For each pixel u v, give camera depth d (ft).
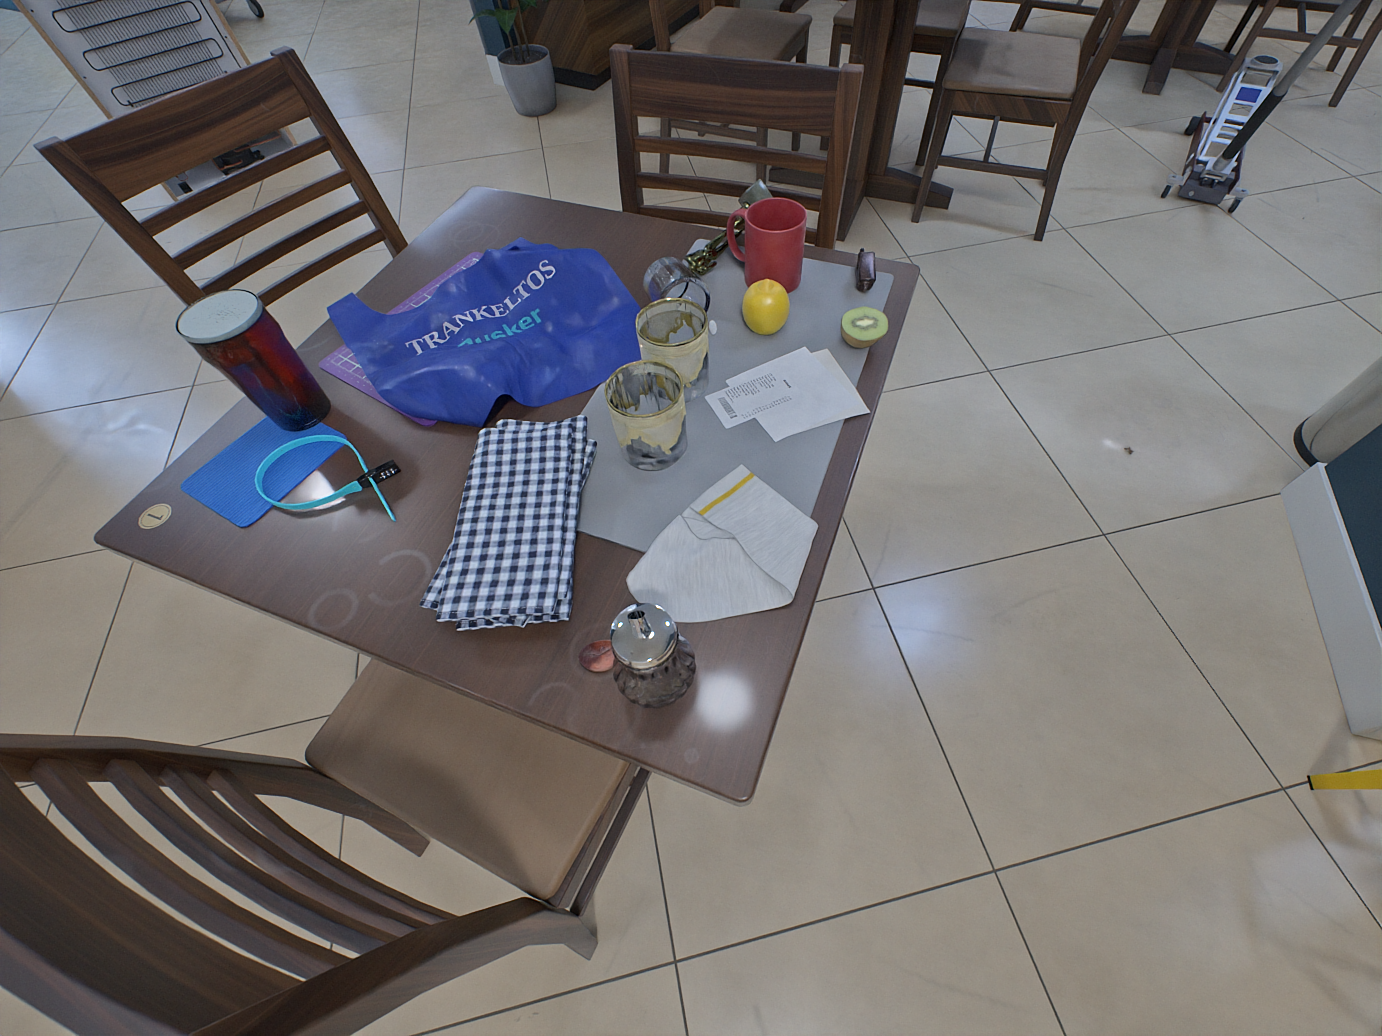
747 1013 3.295
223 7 12.452
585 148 8.625
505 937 1.994
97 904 1.303
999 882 3.587
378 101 9.732
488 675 1.851
